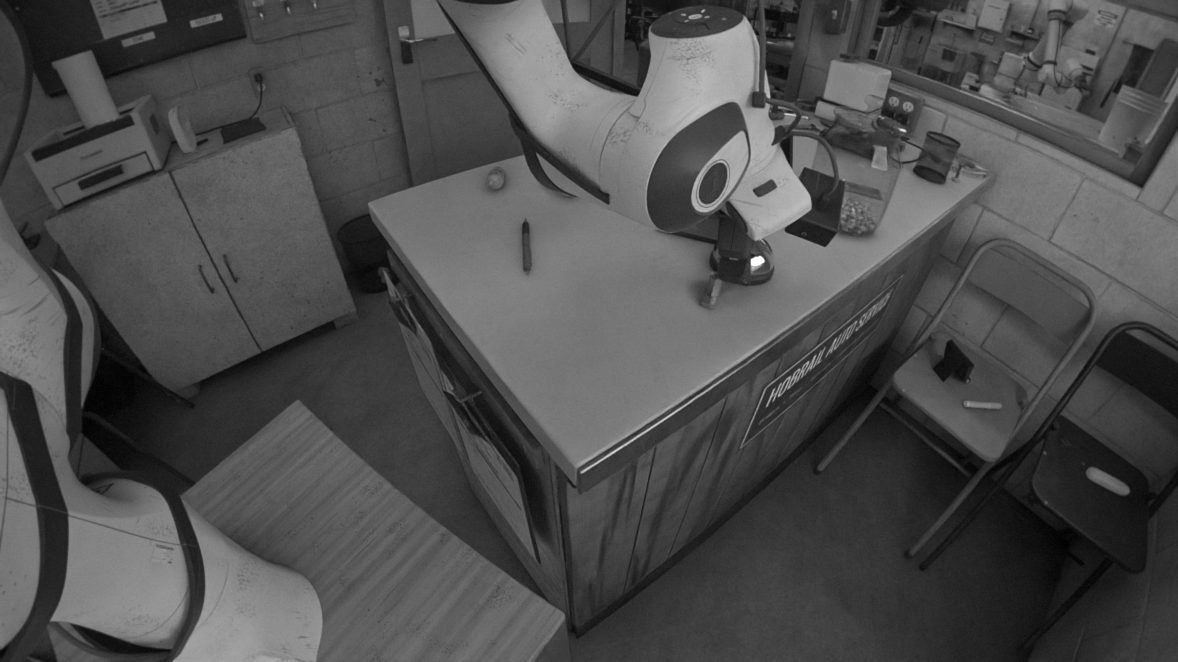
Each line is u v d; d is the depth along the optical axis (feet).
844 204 2.381
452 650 1.237
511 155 7.035
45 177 2.862
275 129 4.236
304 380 5.367
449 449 4.763
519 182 2.523
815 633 3.415
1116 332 2.720
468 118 6.289
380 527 1.520
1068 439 2.992
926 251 3.584
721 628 3.497
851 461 4.704
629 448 1.336
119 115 3.301
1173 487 2.397
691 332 1.649
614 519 2.178
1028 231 3.326
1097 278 2.939
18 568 0.386
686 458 2.305
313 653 1.160
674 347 1.591
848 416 5.162
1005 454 4.207
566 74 1.110
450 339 2.025
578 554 2.171
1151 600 2.089
